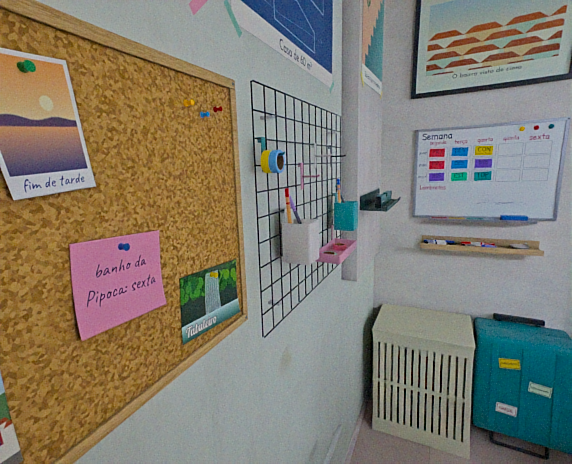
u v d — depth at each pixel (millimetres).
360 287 1702
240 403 693
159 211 458
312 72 963
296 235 749
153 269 452
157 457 492
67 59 342
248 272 696
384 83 1811
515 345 1568
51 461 351
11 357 312
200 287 543
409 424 1716
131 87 409
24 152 310
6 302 305
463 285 1831
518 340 1568
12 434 315
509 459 1631
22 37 309
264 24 704
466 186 1734
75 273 357
